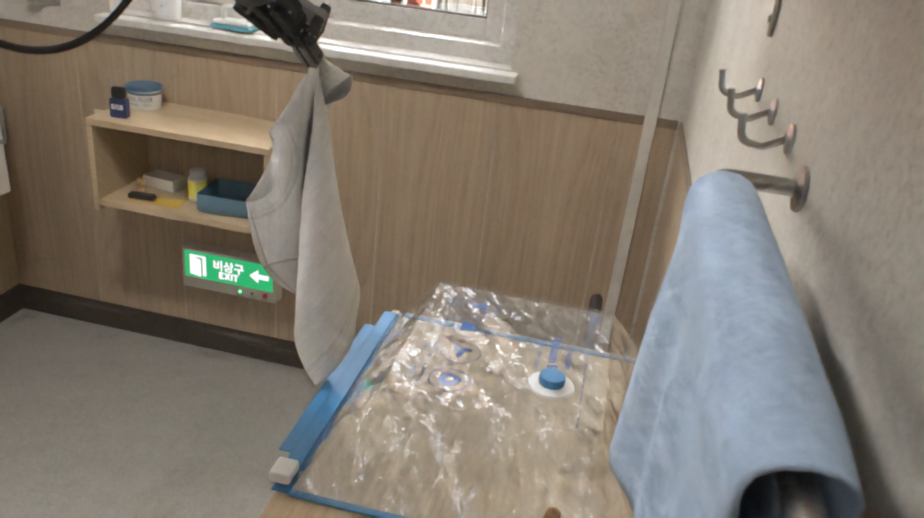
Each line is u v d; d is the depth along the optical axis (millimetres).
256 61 2071
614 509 913
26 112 2298
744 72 1094
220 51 2086
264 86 2099
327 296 1015
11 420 2092
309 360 1043
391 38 2044
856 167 536
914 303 403
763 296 425
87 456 1997
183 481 1951
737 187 595
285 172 972
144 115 2048
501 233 2117
